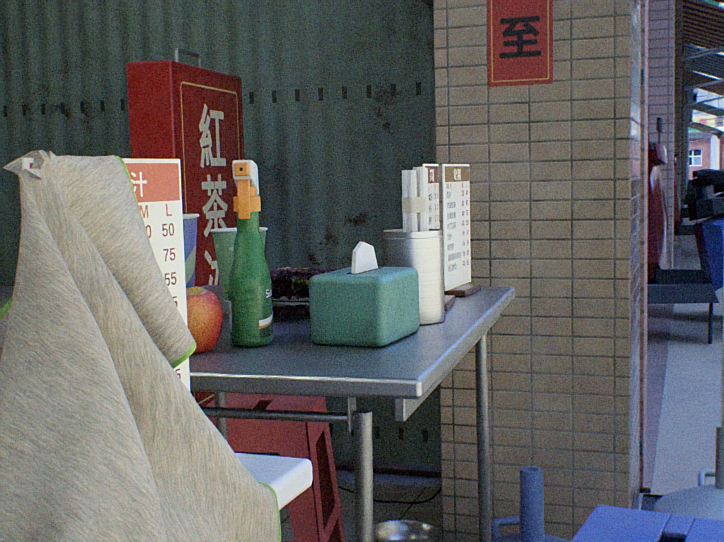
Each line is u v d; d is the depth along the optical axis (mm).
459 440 2374
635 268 2411
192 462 580
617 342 2231
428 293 1316
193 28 3032
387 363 1057
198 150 2479
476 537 2386
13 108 3270
